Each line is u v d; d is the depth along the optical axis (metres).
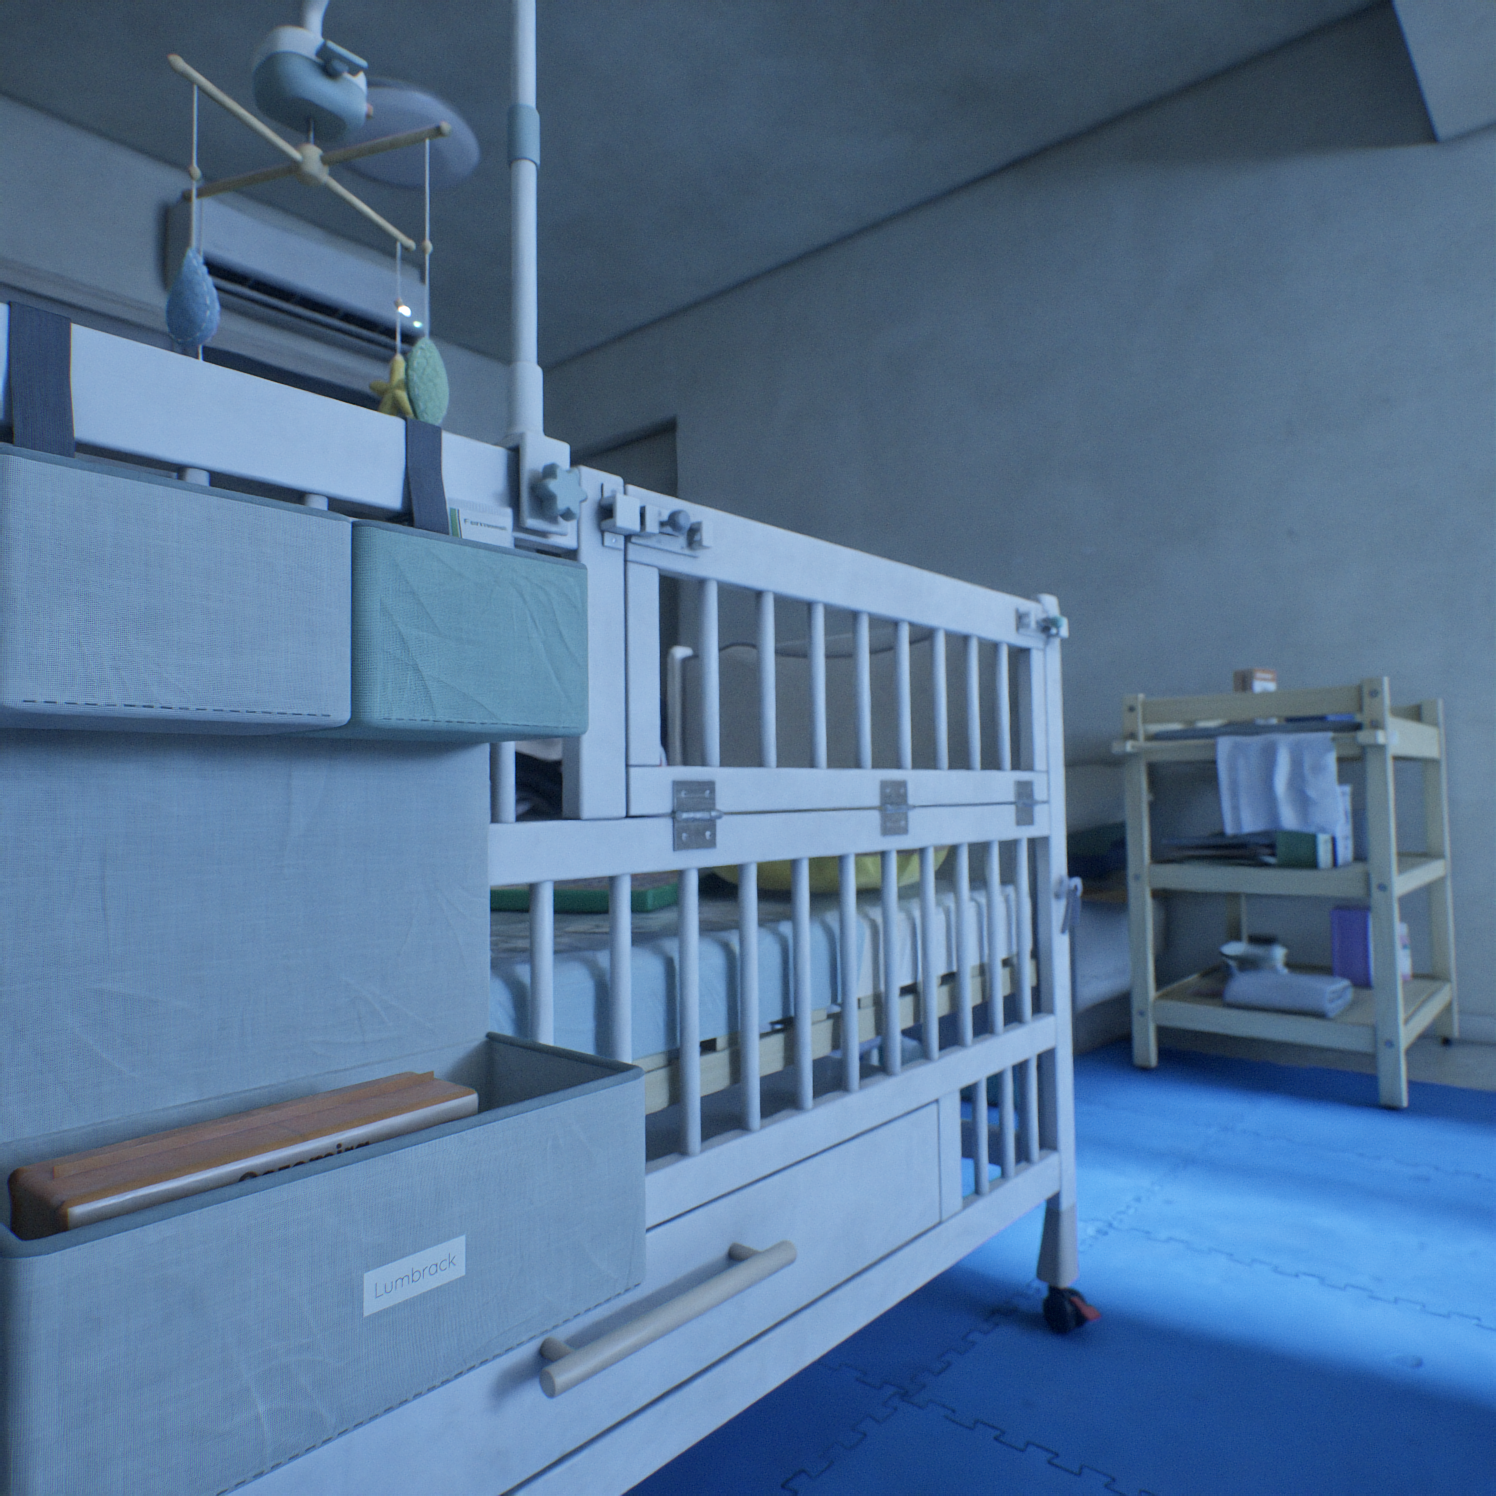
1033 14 3.064
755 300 4.592
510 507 0.717
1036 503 3.695
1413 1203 1.711
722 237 4.265
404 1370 0.456
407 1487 0.630
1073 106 3.479
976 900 1.250
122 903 0.517
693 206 4.037
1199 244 3.352
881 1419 1.144
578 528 0.764
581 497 0.718
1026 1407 1.162
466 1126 0.488
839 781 0.995
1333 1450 1.079
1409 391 2.960
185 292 0.827
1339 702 2.286
